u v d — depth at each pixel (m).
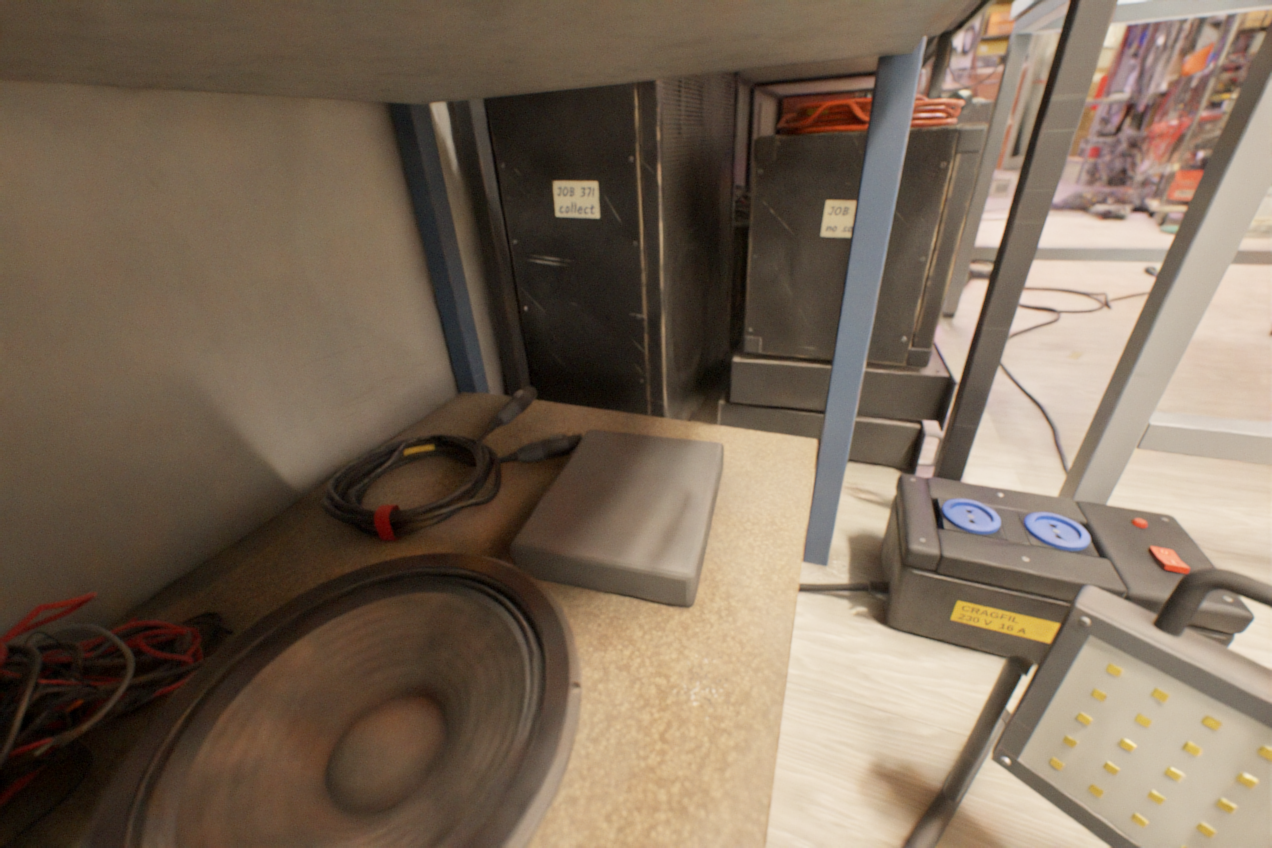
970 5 1.015
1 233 0.345
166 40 0.228
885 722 0.507
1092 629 0.298
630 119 0.671
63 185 0.369
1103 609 0.299
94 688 0.305
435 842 0.201
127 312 0.412
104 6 0.177
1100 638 0.296
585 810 0.283
